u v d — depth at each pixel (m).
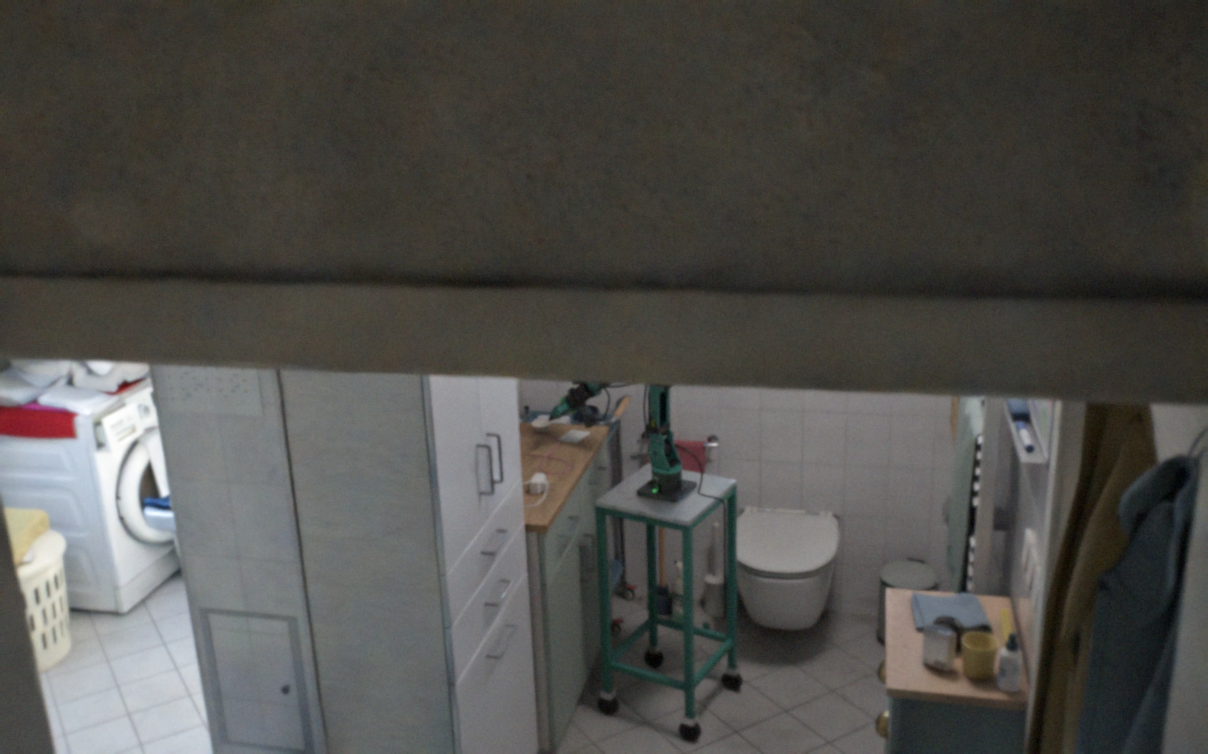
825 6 0.642
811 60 0.653
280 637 2.811
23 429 4.347
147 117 0.767
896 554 4.238
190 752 3.696
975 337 0.665
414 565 2.657
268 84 0.739
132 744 3.750
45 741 1.135
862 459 4.157
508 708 3.155
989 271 0.665
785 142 0.671
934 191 0.659
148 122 0.768
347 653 2.784
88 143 0.785
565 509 3.477
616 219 0.710
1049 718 1.718
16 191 0.811
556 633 3.428
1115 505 1.541
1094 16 0.611
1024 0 0.617
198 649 2.891
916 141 0.653
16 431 4.358
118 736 3.795
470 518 2.792
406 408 2.534
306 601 2.762
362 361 0.769
